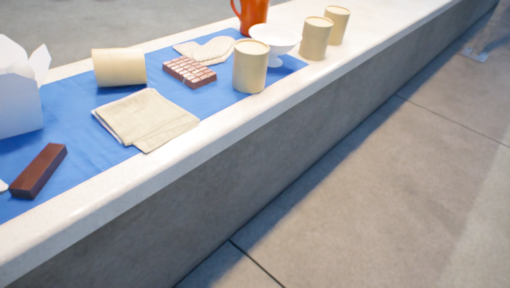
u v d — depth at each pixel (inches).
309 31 35.54
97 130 24.23
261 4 37.37
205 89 30.11
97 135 23.82
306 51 36.92
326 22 36.42
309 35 35.76
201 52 34.39
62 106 25.89
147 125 24.78
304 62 36.60
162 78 30.70
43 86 27.61
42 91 27.07
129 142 23.10
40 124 23.36
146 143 23.50
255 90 30.35
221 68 33.43
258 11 37.80
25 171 19.52
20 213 18.31
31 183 18.89
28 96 21.39
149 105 26.71
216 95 29.56
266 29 35.65
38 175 19.40
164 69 31.54
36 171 19.61
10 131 22.43
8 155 21.42
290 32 35.37
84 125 24.49
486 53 99.02
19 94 20.98
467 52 98.85
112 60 26.71
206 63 33.20
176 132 24.88
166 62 31.54
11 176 20.17
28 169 19.66
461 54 97.54
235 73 29.72
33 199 19.03
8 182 19.81
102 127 24.54
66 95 27.03
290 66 35.49
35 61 22.98
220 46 36.62
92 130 24.17
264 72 29.82
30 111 22.22
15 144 22.23
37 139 22.83
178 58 32.41
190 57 33.74
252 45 29.59
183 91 29.45
